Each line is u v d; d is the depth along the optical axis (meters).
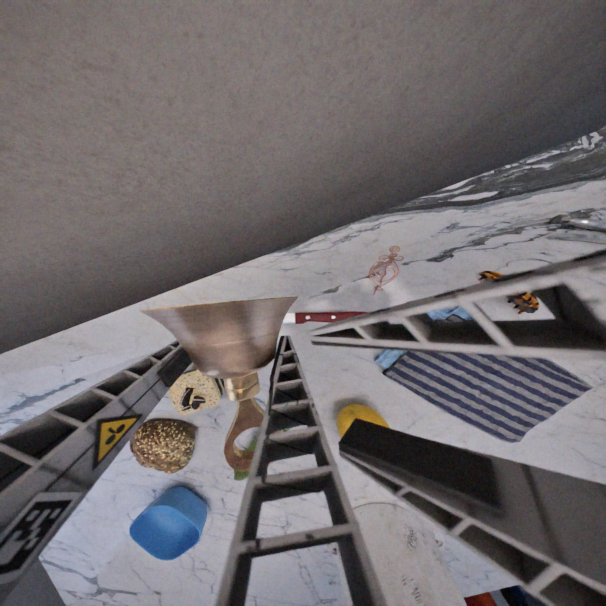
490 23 0.220
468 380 0.279
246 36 0.155
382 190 0.565
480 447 0.309
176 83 0.166
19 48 0.121
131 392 0.066
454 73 0.267
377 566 0.255
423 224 0.312
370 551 0.270
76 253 0.319
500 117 0.428
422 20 0.192
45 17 0.115
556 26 0.258
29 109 0.147
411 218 0.314
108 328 0.348
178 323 0.066
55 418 0.058
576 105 0.521
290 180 0.353
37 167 0.185
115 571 0.351
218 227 0.412
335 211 0.579
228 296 0.334
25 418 0.360
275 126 0.239
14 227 0.234
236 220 0.413
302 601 0.330
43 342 0.356
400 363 0.291
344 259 0.321
